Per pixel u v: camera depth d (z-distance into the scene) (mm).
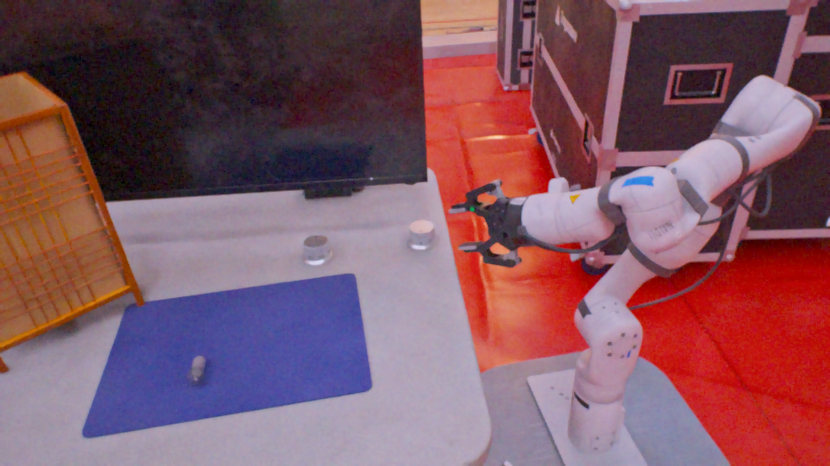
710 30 1555
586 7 1899
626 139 1722
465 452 683
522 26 3533
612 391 1072
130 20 867
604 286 1044
